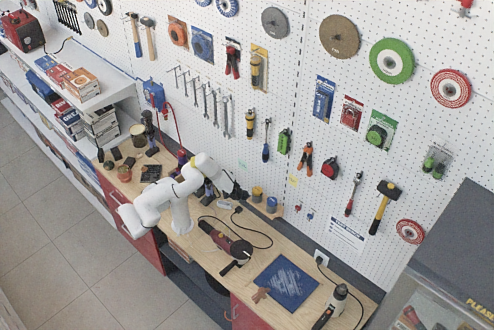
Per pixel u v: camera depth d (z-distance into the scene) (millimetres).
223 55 1829
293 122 1740
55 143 3331
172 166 2625
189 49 1990
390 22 1173
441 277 1018
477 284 992
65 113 2811
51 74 2606
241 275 2092
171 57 2145
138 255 3192
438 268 1031
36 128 3513
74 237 3297
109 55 2682
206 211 2378
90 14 2563
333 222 1920
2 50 3656
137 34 2268
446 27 1054
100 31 2546
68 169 3643
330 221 1933
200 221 2251
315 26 1383
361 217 1757
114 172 2587
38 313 2812
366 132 1482
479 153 1185
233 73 1807
